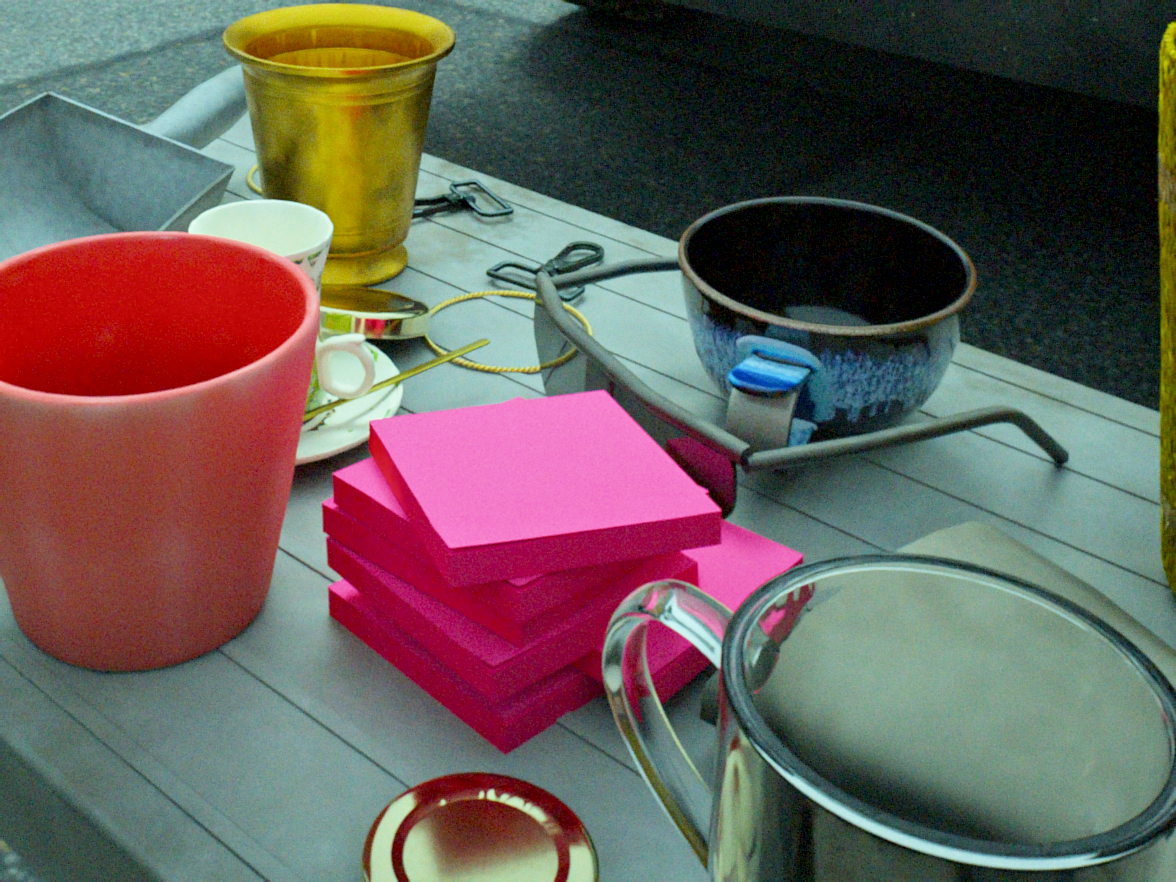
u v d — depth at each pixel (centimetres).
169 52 268.1
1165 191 45.7
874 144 230.9
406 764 41.3
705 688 41.6
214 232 57.3
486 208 77.6
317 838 39.0
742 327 54.2
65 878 41.1
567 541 41.0
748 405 52.0
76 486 41.5
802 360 53.3
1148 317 178.2
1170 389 46.7
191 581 43.7
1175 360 46.2
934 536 46.8
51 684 44.0
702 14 297.3
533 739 42.4
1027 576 45.3
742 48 276.5
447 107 243.4
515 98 248.1
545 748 42.1
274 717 43.0
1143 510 53.3
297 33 72.2
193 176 71.3
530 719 42.3
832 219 62.0
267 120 66.7
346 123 65.4
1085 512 53.2
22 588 44.3
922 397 55.2
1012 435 57.9
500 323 65.7
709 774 41.3
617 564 42.9
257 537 45.0
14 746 42.1
